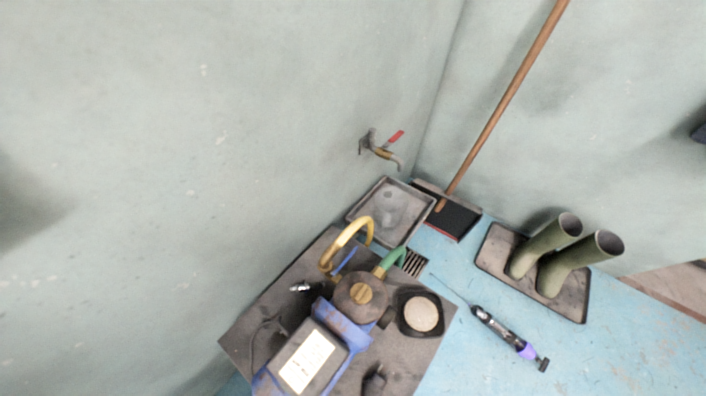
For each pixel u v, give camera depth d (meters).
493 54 0.702
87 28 0.132
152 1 0.151
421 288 0.523
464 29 0.701
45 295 0.189
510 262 1.028
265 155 0.347
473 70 0.780
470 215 1.021
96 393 0.298
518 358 0.797
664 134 0.545
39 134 0.139
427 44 0.596
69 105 0.145
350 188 0.722
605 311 0.878
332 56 0.342
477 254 1.105
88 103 0.154
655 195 0.654
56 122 0.144
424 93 0.805
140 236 0.246
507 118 0.824
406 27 0.463
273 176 0.390
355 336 0.342
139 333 0.316
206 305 0.426
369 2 0.336
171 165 0.236
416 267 1.190
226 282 0.442
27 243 0.161
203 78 0.215
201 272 0.366
